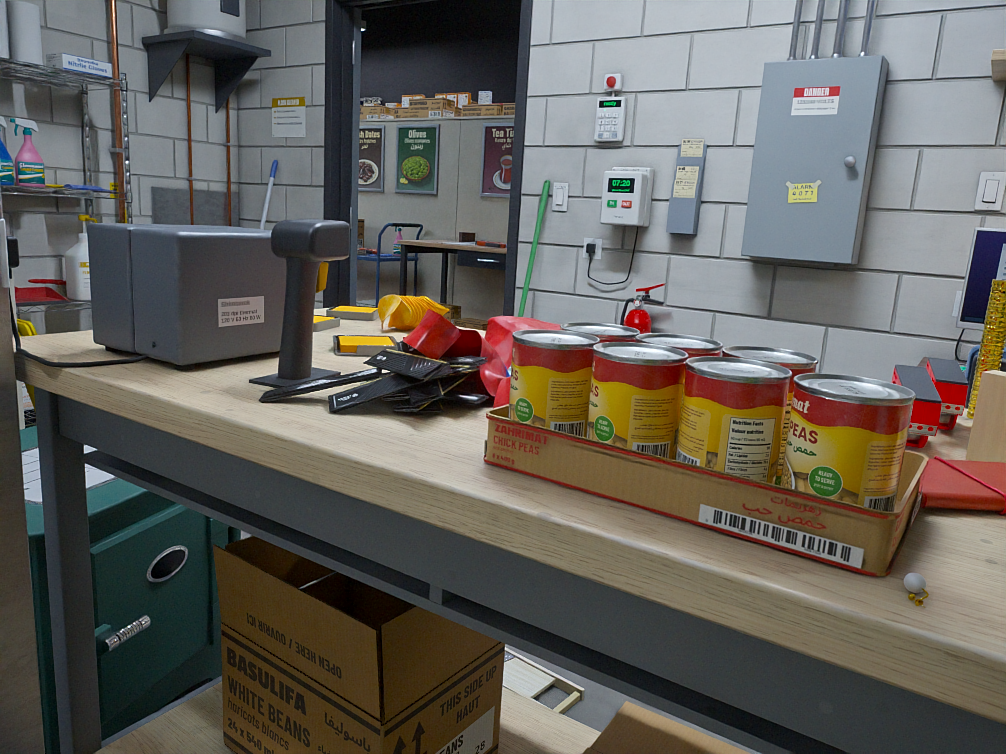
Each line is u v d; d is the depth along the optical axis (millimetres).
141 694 1425
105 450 980
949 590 458
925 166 2358
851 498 477
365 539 727
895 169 2405
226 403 781
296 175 3936
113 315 964
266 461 703
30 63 2912
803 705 508
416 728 1012
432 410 786
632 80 2849
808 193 2438
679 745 1107
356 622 937
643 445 564
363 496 636
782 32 2534
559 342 623
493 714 1172
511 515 551
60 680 1131
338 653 977
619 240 2970
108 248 949
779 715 519
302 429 707
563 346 594
